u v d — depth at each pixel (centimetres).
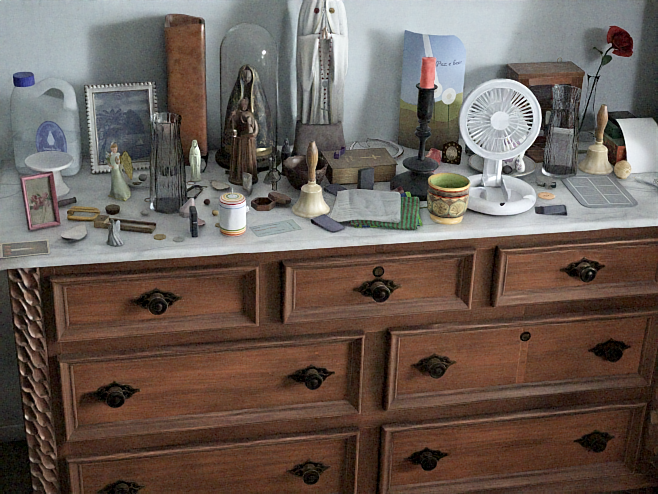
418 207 241.8
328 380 250.5
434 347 252.4
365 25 268.3
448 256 240.9
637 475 282.7
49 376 235.5
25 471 287.7
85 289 228.3
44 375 234.0
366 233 233.0
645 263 253.9
